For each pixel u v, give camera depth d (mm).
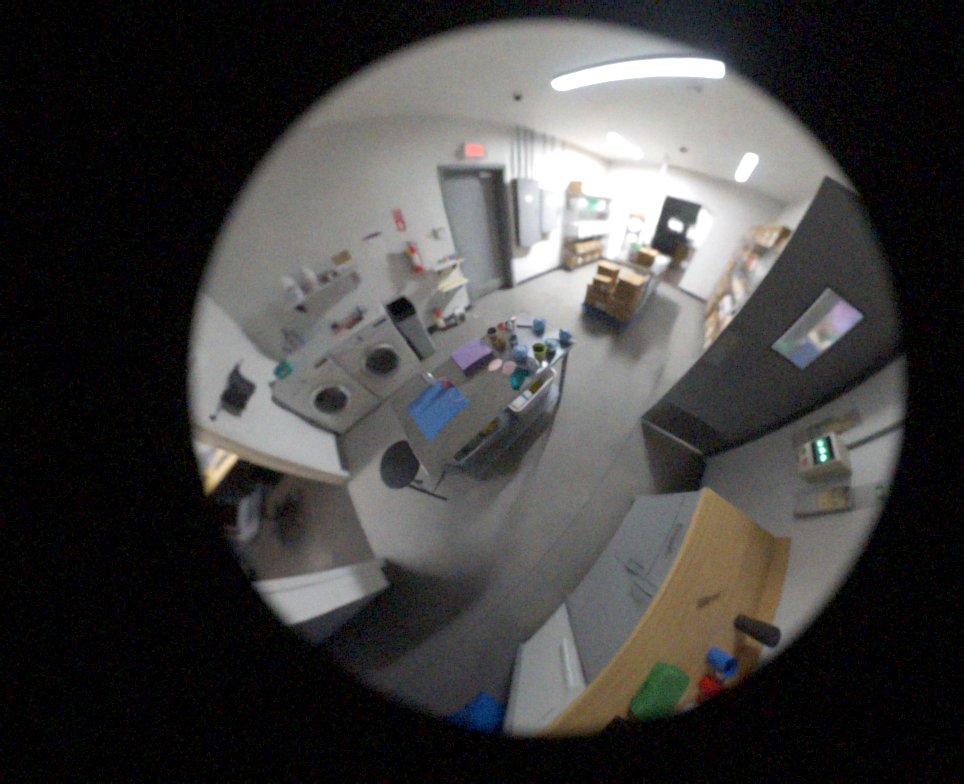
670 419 1518
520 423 1541
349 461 1334
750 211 1857
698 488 1253
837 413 395
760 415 887
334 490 1126
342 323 1339
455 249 2139
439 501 1260
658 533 711
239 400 418
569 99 805
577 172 2614
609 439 1660
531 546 1107
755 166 911
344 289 1338
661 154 1788
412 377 2047
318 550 745
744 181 1461
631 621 382
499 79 521
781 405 742
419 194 1359
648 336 2643
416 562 931
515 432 1490
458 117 982
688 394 1226
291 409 957
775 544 388
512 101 833
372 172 887
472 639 630
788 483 522
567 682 262
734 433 1123
